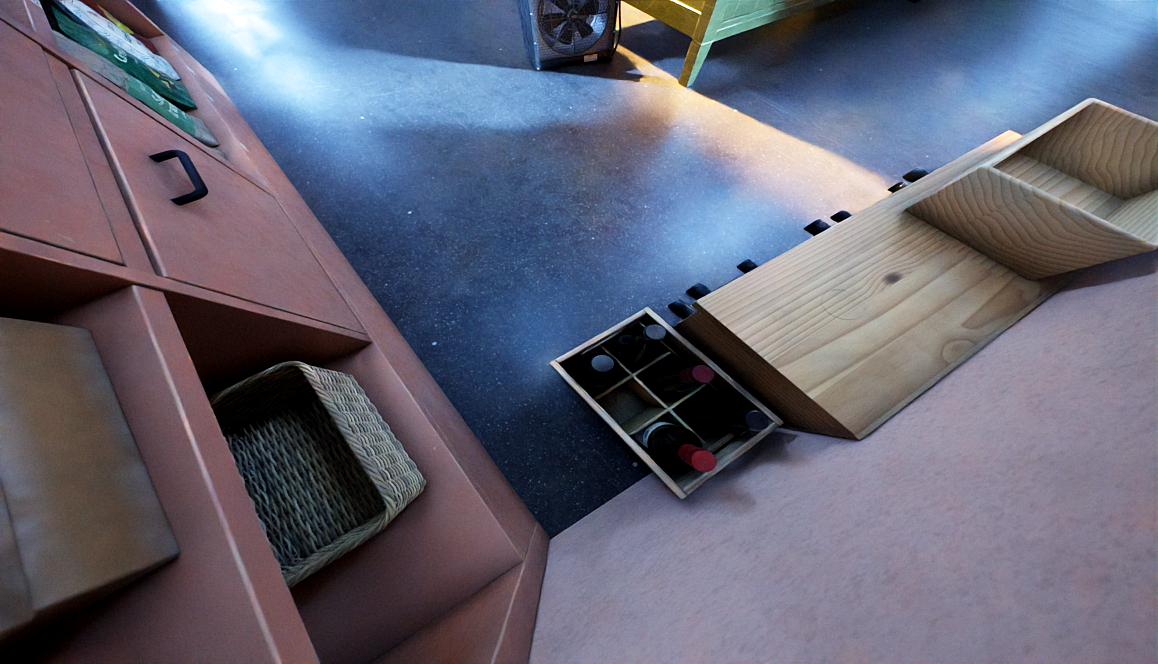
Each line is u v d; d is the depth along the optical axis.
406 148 1.017
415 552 0.457
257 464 0.496
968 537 0.210
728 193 0.944
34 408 0.192
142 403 0.231
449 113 1.089
